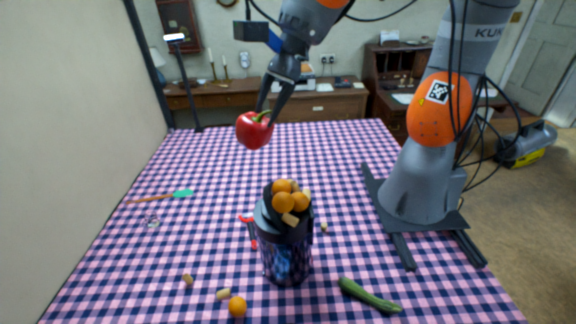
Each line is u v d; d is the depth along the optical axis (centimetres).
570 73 296.0
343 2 46.3
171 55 248.7
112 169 106.1
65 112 85.1
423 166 81.6
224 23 234.4
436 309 69.9
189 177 121.7
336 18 48.6
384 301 69.4
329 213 99.6
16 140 68.9
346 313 70.1
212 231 94.9
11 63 69.1
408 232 90.8
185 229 96.3
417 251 84.5
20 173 69.3
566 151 271.2
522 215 204.7
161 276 81.3
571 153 268.0
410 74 243.9
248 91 231.4
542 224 196.9
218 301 74.2
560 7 298.8
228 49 247.3
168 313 72.1
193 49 234.2
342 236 90.6
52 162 79.3
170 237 93.5
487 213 207.9
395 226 88.6
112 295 77.0
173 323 69.9
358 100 229.4
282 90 48.7
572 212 205.0
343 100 228.9
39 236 73.5
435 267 79.8
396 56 240.6
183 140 150.3
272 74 54.6
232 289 76.9
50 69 80.2
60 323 71.2
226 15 230.7
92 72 98.1
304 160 128.9
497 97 203.7
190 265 84.0
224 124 283.2
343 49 250.8
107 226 99.1
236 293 75.8
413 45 232.8
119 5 117.5
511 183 235.2
